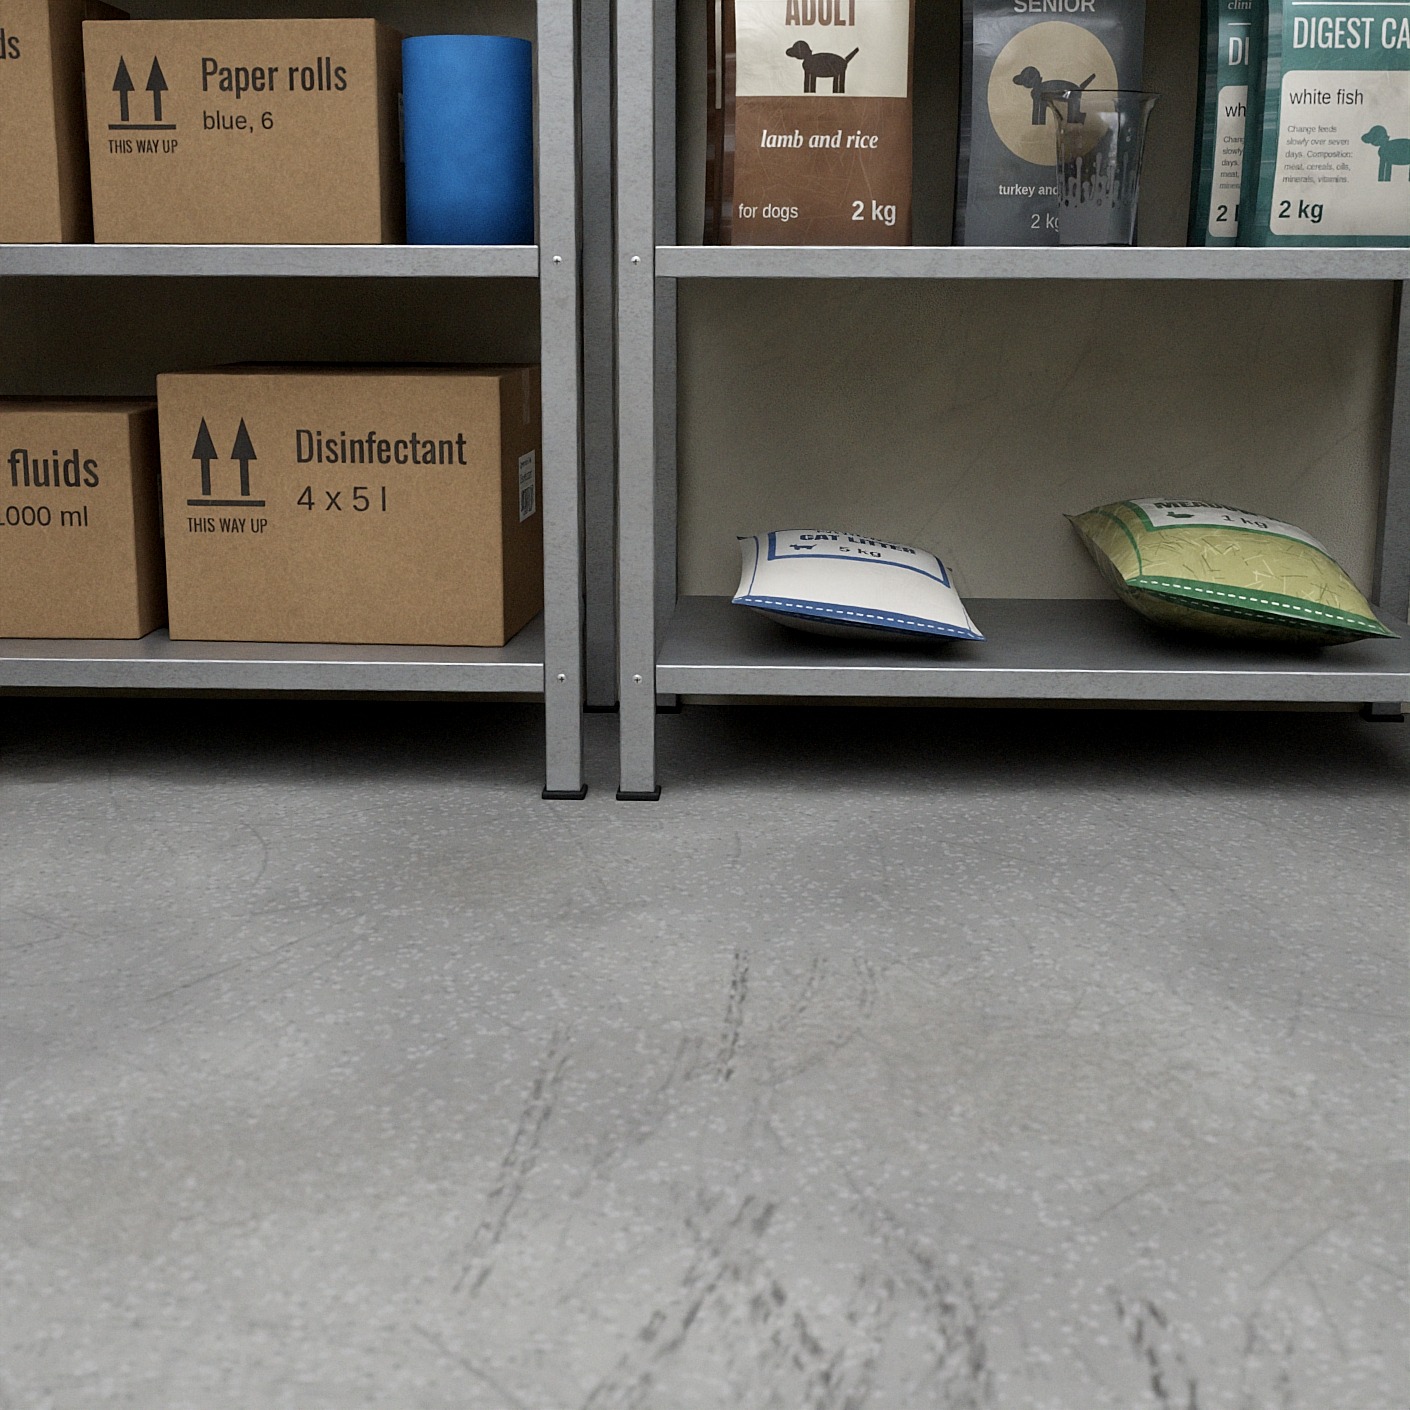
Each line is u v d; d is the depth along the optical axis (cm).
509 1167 125.1
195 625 219.1
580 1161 126.0
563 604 206.5
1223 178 220.6
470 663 208.4
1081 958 163.0
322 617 217.6
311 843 194.5
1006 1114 133.1
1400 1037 146.6
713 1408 98.9
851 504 250.2
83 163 218.1
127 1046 144.2
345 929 169.5
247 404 213.7
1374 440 245.9
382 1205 120.0
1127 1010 151.7
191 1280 111.1
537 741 236.1
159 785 215.8
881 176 206.7
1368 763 226.9
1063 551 250.2
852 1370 102.3
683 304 246.1
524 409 225.1
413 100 204.9
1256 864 188.6
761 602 208.6
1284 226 204.5
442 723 245.1
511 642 219.6
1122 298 243.7
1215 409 246.0
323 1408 98.8
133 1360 103.1
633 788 210.1
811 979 158.1
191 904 176.0
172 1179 123.4
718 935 168.3
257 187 209.5
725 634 224.6
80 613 219.7
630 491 203.8
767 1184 122.9
